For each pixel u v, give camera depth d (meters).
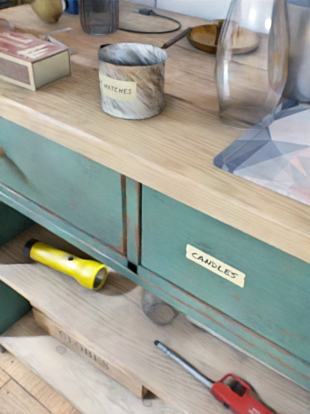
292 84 0.484
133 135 0.440
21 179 0.594
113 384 1.030
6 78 0.533
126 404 0.993
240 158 0.408
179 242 0.451
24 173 0.580
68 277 0.923
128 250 0.519
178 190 0.395
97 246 0.560
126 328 0.828
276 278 0.391
